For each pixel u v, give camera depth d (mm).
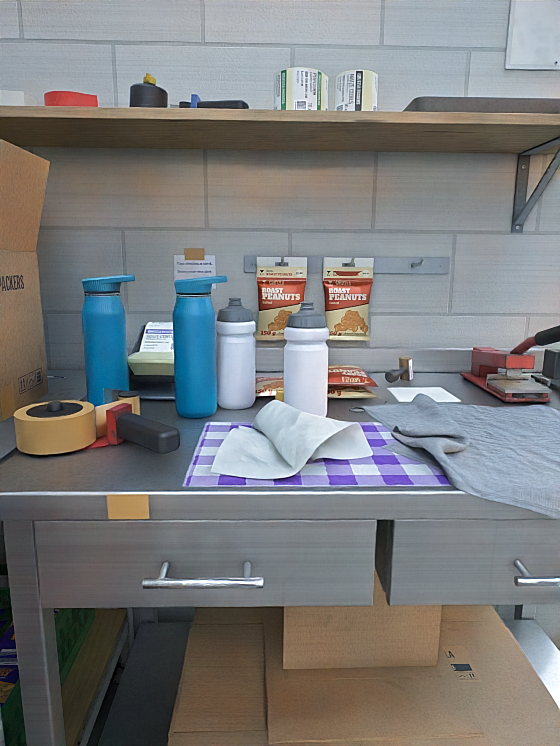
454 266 1280
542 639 1315
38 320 1015
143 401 1009
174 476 660
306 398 852
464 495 624
